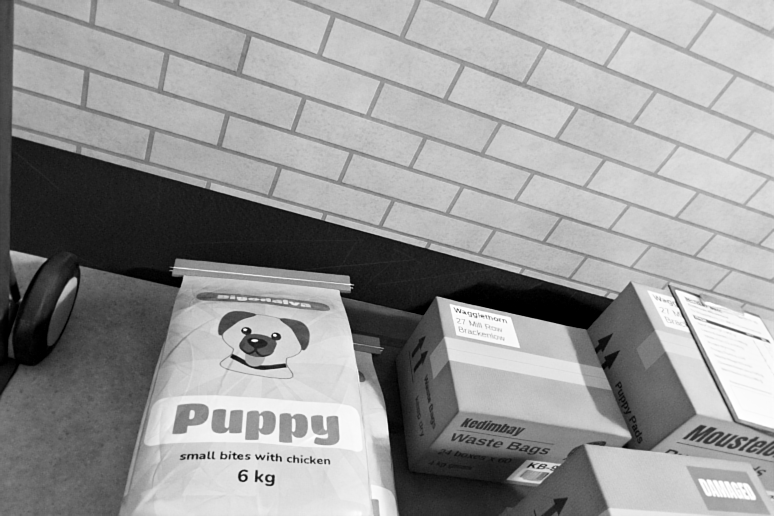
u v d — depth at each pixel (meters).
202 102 1.050
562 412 1.020
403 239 1.280
